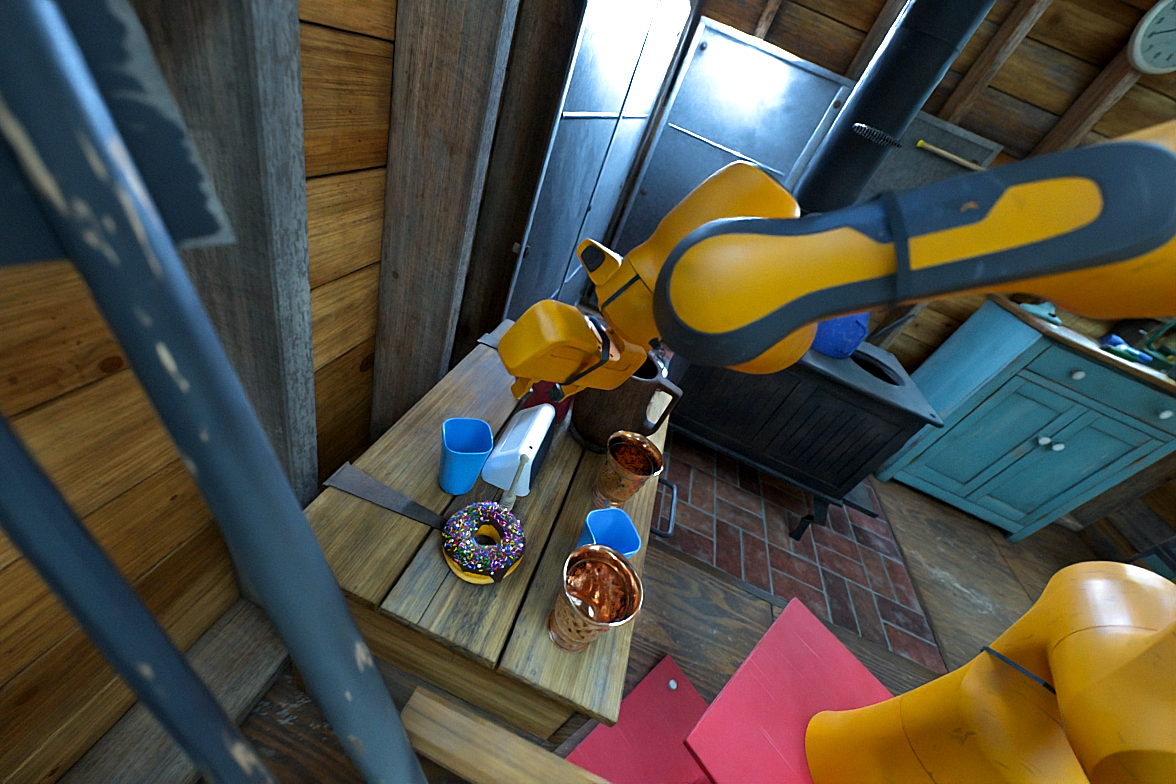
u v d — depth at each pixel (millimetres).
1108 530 2233
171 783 641
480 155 654
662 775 879
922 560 1721
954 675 450
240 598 840
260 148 328
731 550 1416
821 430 1313
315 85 516
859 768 490
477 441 614
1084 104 1582
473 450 623
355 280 750
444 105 623
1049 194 213
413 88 622
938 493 2029
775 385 1278
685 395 1373
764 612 1280
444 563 533
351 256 712
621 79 1138
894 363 1458
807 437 1335
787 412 1313
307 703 792
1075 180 210
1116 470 1758
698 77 1759
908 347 2242
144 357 159
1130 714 298
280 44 306
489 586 530
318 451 880
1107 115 1628
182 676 176
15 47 122
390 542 531
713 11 1774
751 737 542
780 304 263
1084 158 210
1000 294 2014
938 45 912
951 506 2122
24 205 139
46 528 137
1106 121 1637
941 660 1360
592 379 513
